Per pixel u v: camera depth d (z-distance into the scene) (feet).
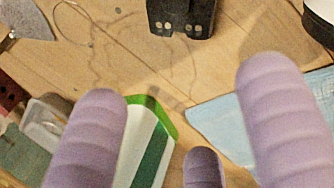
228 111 0.759
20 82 1.209
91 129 0.180
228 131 0.871
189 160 0.288
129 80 0.891
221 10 0.570
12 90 1.191
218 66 0.699
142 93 0.925
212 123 0.846
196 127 0.887
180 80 0.797
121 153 0.727
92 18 0.724
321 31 0.353
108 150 0.180
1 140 4.465
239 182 1.213
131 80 0.886
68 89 1.090
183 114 0.937
